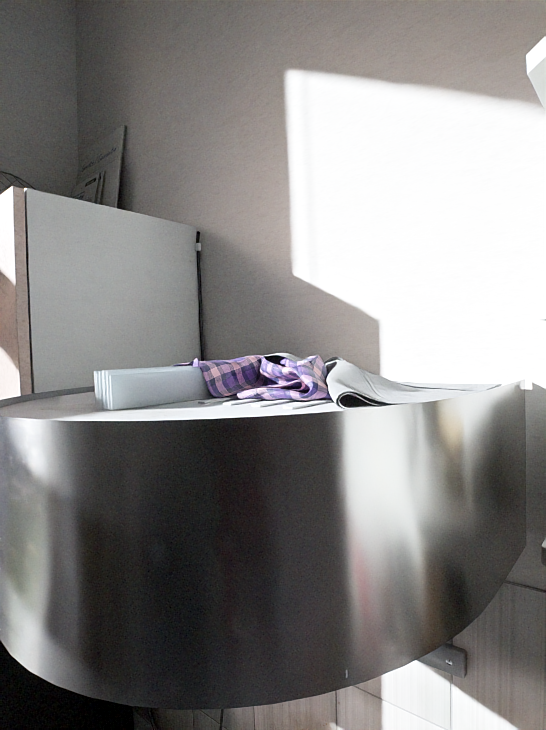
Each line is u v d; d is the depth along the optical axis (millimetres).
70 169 1250
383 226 679
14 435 355
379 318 690
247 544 317
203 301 946
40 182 1187
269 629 320
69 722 903
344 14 704
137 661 321
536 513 560
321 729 785
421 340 649
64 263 729
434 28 614
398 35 649
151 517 316
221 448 314
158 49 1013
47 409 493
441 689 641
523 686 569
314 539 325
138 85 1068
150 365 852
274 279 820
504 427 479
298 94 769
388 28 658
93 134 1208
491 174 578
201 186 936
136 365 829
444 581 379
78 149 1264
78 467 326
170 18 982
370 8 675
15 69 1135
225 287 902
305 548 324
